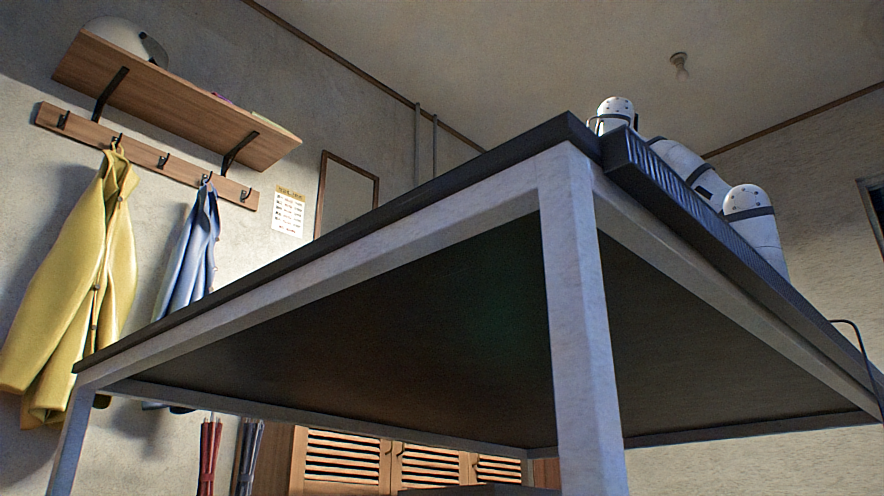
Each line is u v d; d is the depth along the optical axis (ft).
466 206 2.059
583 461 1.469
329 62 9.970
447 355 3.966
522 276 2.789
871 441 9.195
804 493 9.593
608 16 9.339
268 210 8.175
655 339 3.652
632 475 11.660
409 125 11.016
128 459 6.007
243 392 4.977
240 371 4.361
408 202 2.237
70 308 5.494
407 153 10.725
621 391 4.911
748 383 4.669
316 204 8.807
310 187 8.843
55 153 6.396
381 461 6.738
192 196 7.412
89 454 5.777
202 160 7.668
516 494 4.538
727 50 9.974
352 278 2.508
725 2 9.086
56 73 6.504
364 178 9.674
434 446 6.899
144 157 7.050
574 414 1.527
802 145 11.312
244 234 7.786
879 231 10.123
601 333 1.627
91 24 6.375
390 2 9.111
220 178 7.713
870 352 9.554
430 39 9.784
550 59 10.181
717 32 9.622
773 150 11.675
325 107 9.579
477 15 9.333
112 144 6.642
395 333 3.552
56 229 6.176
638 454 11.706
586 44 9.869
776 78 10.572
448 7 9.194
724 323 3.385
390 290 2.947
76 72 6.489
